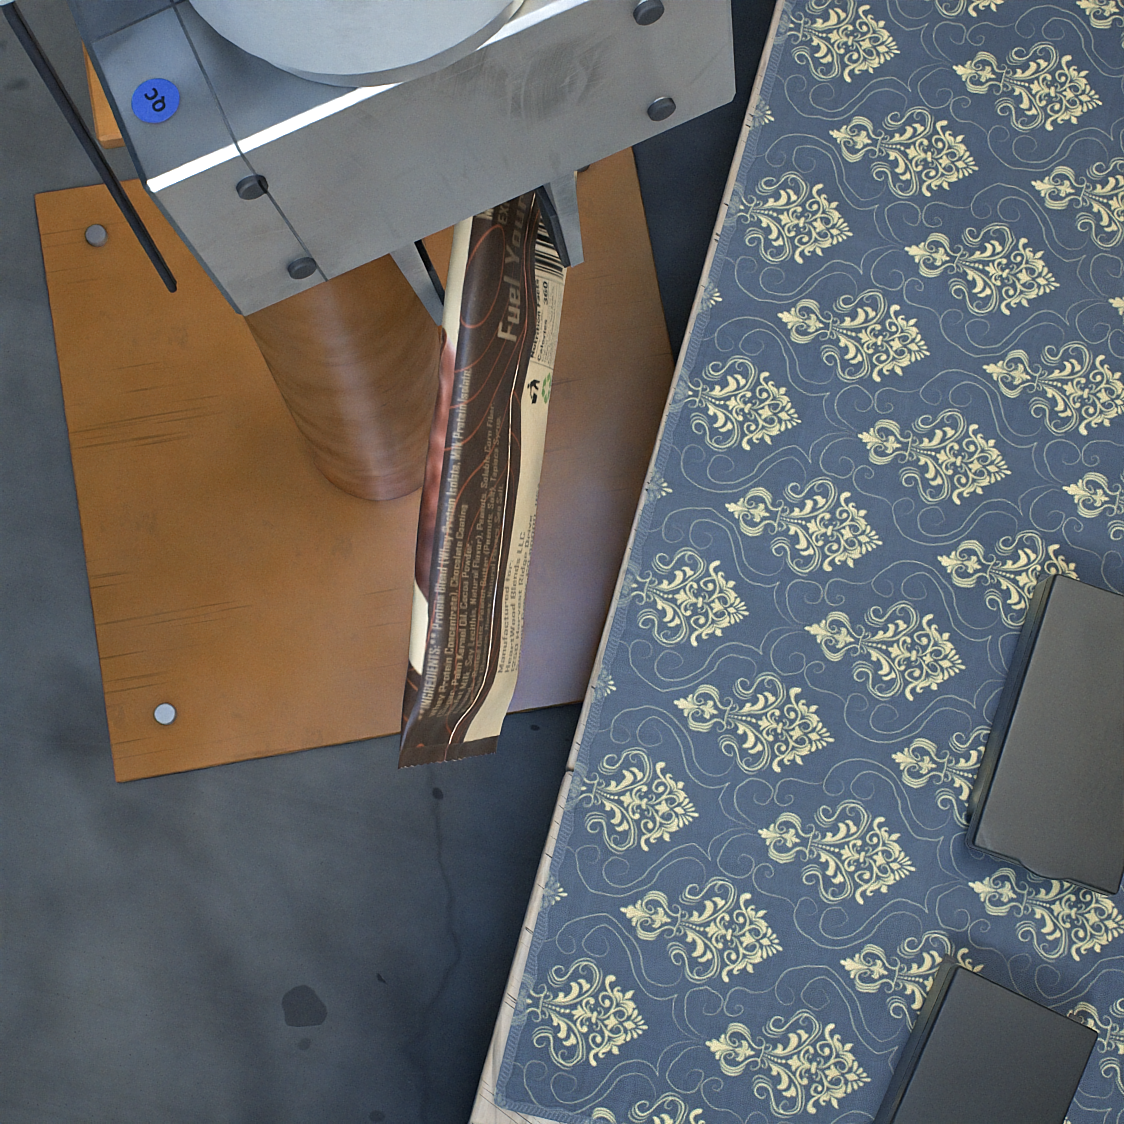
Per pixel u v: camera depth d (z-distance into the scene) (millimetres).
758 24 1739
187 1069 1566
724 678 726
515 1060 699
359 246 400
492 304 486
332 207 381
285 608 1622
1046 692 703
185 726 1603
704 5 368
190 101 353
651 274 1682
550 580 1632
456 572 487
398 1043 1574
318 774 1610
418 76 347
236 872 1595
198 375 1656
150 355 1658
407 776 1612
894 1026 704
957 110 769
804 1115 698
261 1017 1575
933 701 725
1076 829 694
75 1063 1565
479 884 1598
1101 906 714
